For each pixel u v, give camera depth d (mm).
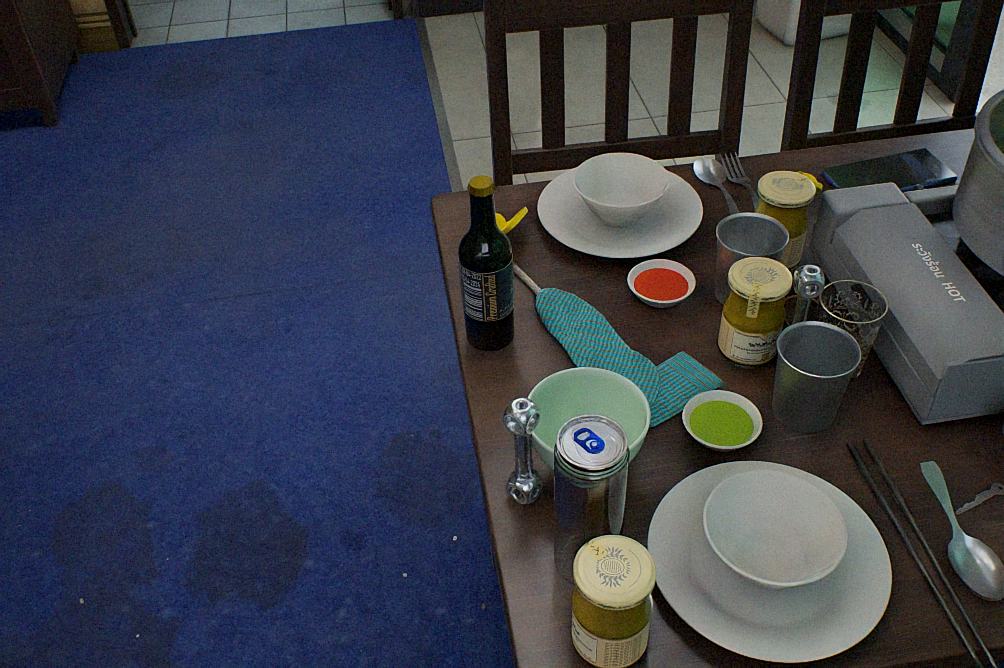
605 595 705
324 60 3144
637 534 871
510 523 885
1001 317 917
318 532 1801
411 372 2094
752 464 898
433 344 2155
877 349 1001
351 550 1769
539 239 1189
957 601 805
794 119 1577
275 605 1692
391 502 1844
